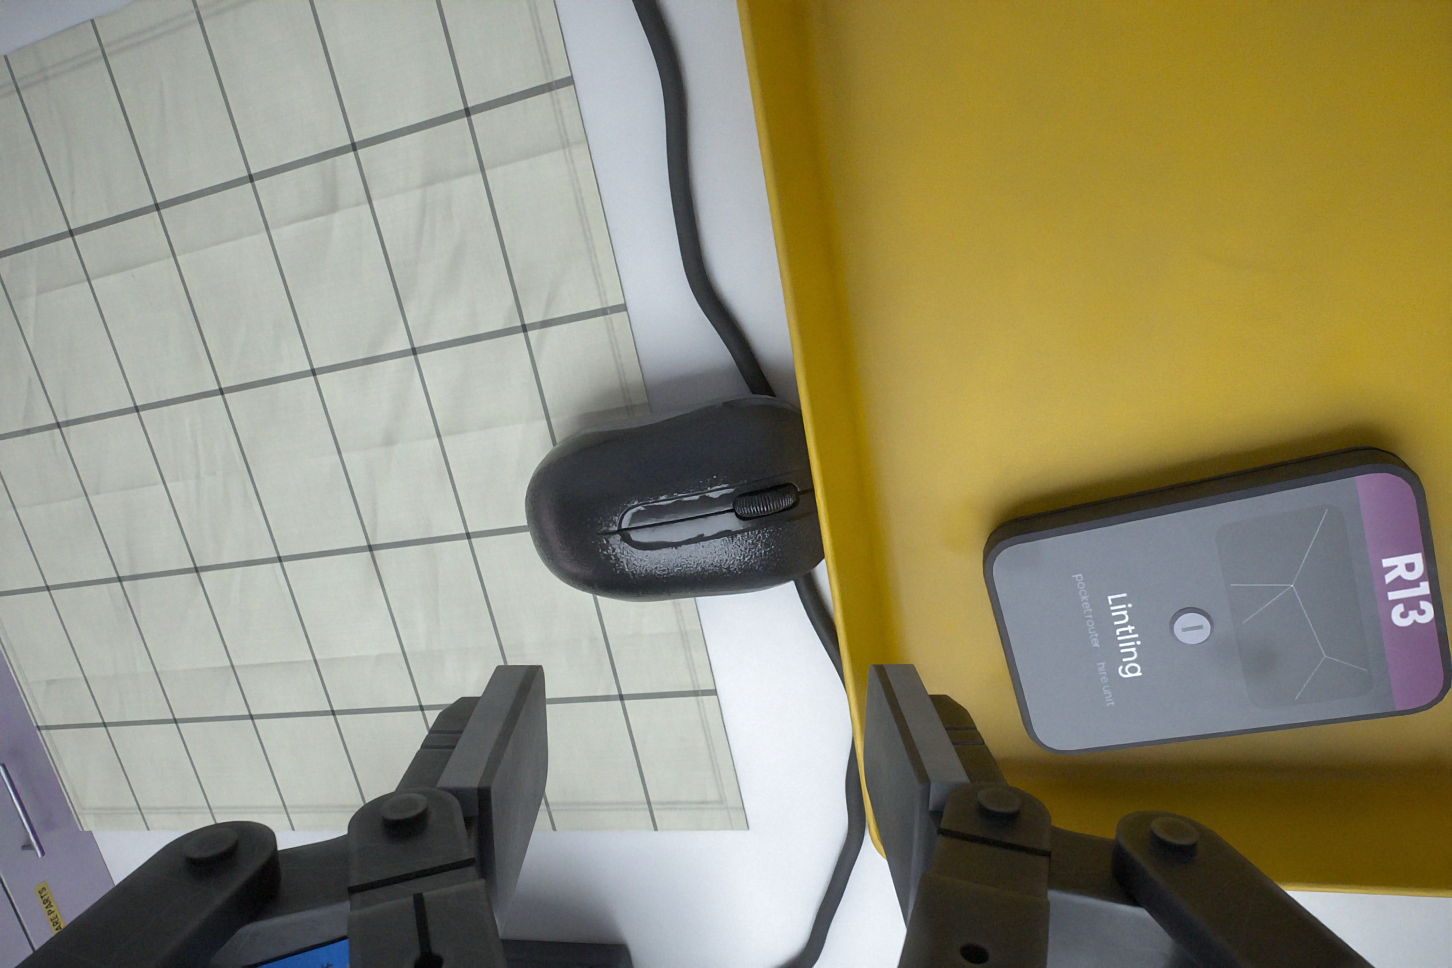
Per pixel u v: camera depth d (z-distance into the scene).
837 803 0.322
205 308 0.337
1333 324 0.233
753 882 0.342
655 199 0.278
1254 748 0.270
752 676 0.316
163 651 0.396
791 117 0.236
